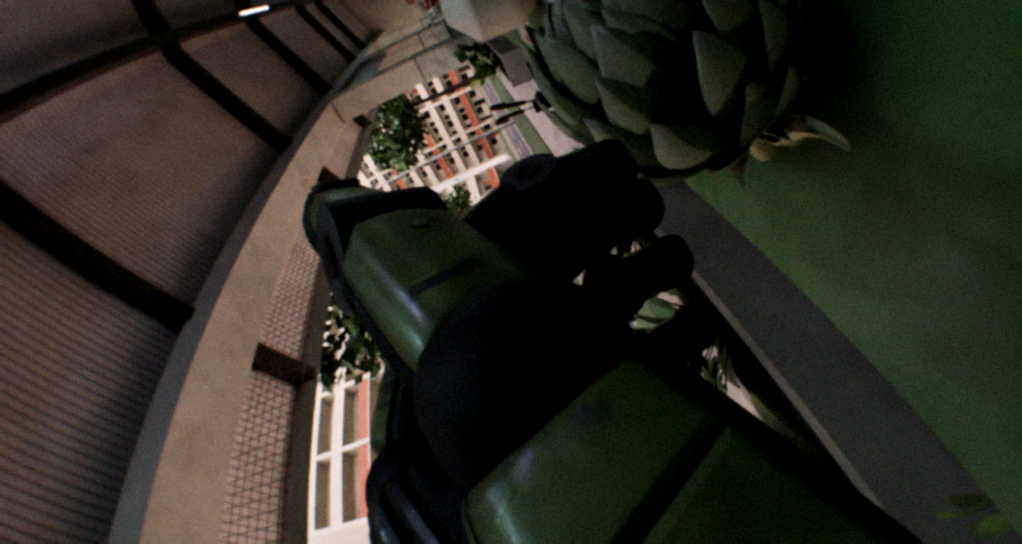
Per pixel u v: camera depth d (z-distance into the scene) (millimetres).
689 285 1520
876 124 121
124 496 962
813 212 181
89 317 1344
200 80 3218
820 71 136
